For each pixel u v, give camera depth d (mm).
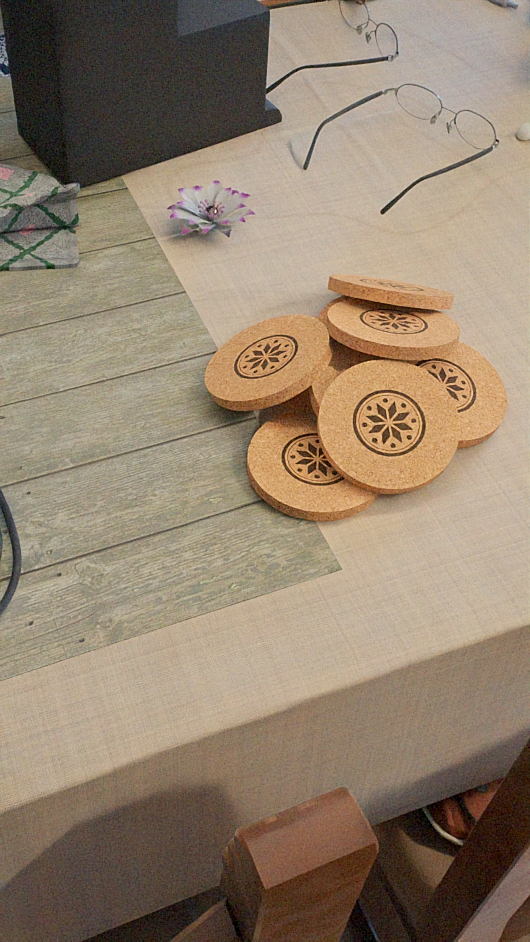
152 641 700
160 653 694
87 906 759
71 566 737
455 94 1149
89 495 778
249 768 712
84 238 976
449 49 1208
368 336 808
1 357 871
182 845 753
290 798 768
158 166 1054
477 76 1172
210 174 1047
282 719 683
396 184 1042
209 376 845
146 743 651
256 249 973
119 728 655
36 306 913
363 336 807
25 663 687
